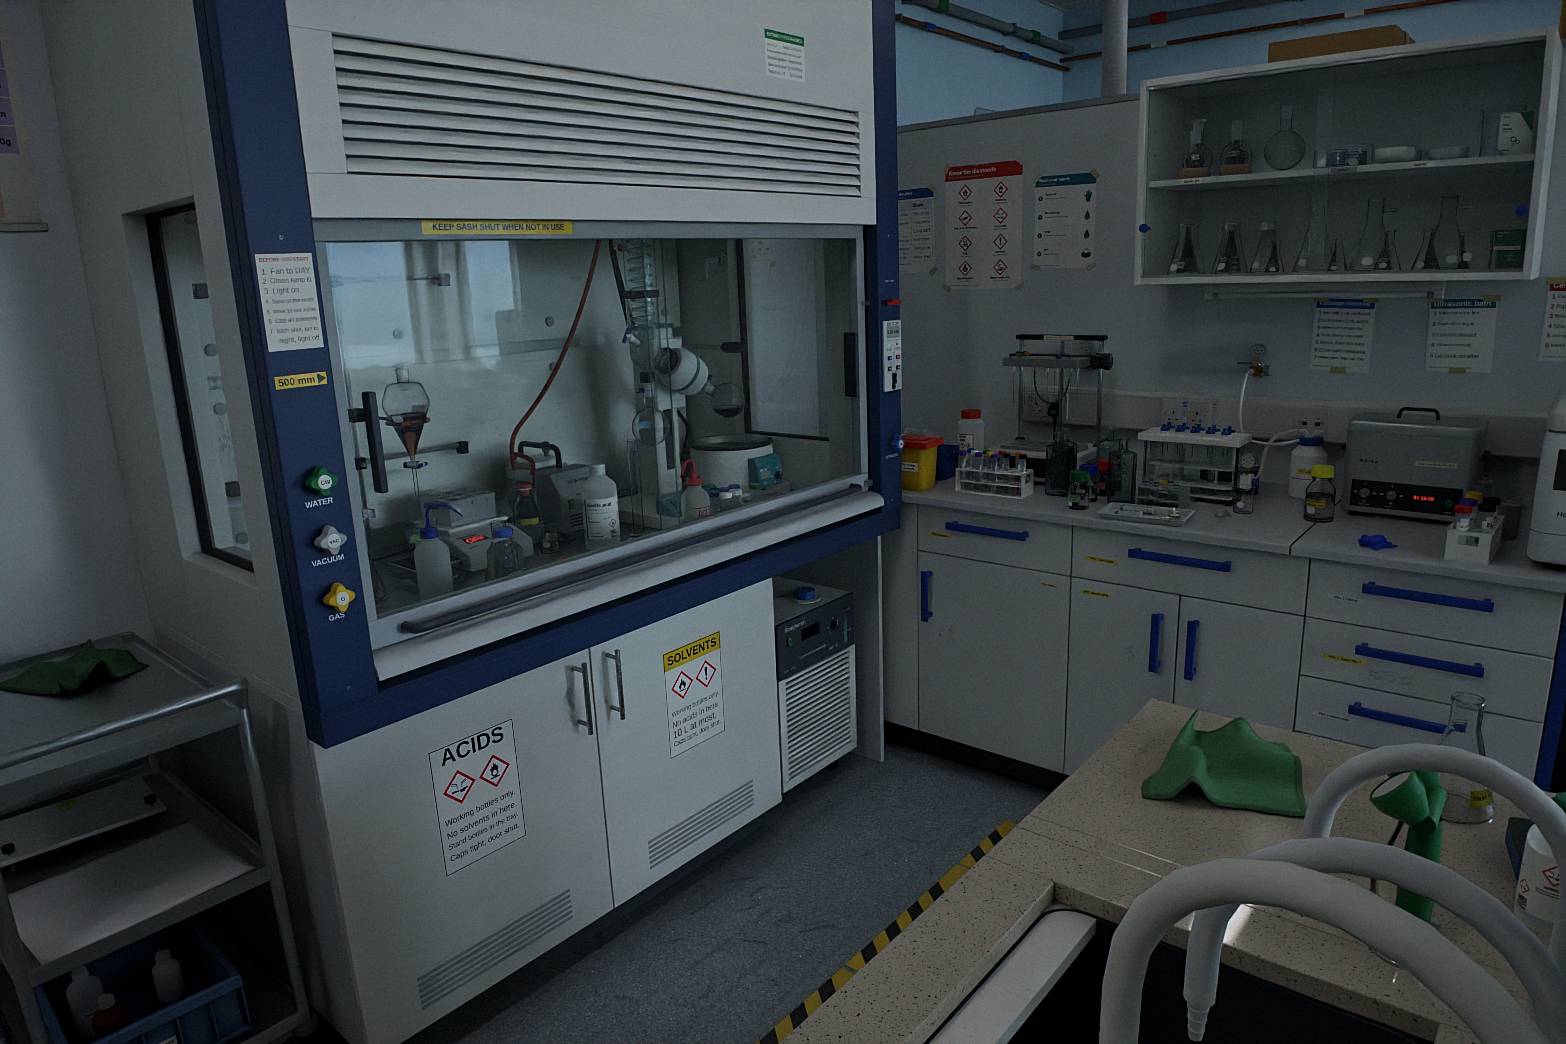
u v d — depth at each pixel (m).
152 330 1.901
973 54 4.611
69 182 2.004
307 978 2.038
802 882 2.606
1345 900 0.415
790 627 2.840
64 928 1.665
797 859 2.711
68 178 2.003
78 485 2.097
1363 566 2.237
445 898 1.986
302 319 1.569
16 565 2.026
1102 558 2.656
